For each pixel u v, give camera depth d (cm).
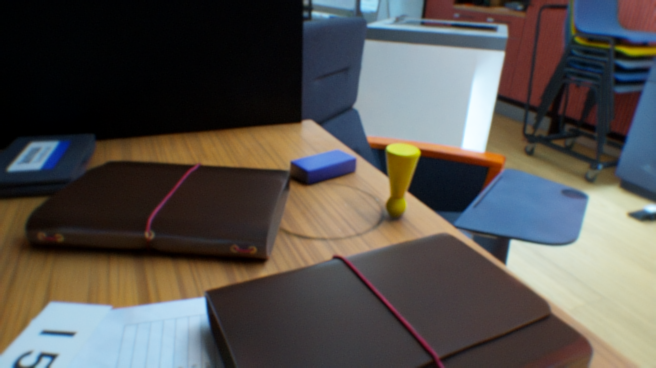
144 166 38.4
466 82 207.0
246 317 21.4
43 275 27.9
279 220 35.0
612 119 261.4
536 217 111.8
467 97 209.4
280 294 23.1
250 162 45.9
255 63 53.1
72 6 43.6
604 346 24.3
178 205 31.7
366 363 19.2
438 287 24.3
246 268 29.4
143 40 47.3
